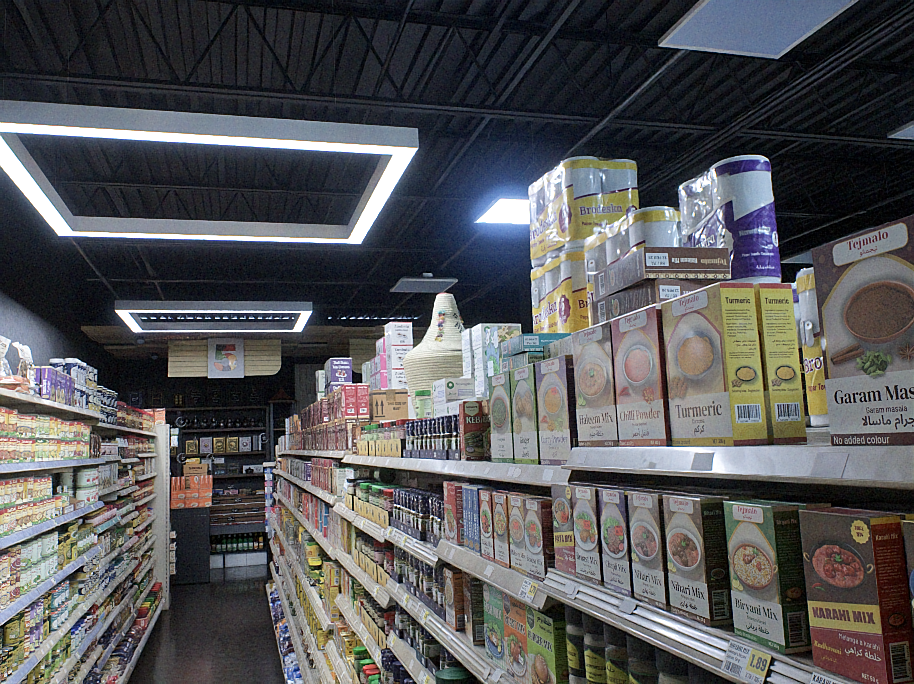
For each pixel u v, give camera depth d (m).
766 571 0.706
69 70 4.796
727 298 0.856
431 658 1.998
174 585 10.991
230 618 8.681
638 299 1.091
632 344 1.043
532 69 4.971
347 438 3.814
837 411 0.685
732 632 0.763
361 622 3.027
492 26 4.324
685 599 0.833
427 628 1.864
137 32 4.392
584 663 1.112
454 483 1.727
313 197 7.448
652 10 4.398
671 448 0.940
